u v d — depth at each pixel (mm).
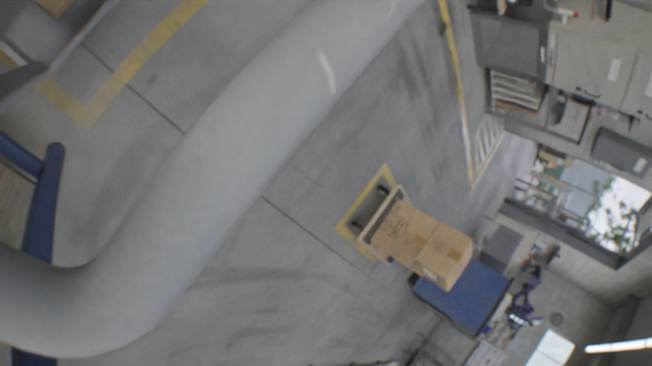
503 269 3603
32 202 386
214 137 79
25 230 325
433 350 5769
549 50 1456
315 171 1332
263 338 1602
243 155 81
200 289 1147
